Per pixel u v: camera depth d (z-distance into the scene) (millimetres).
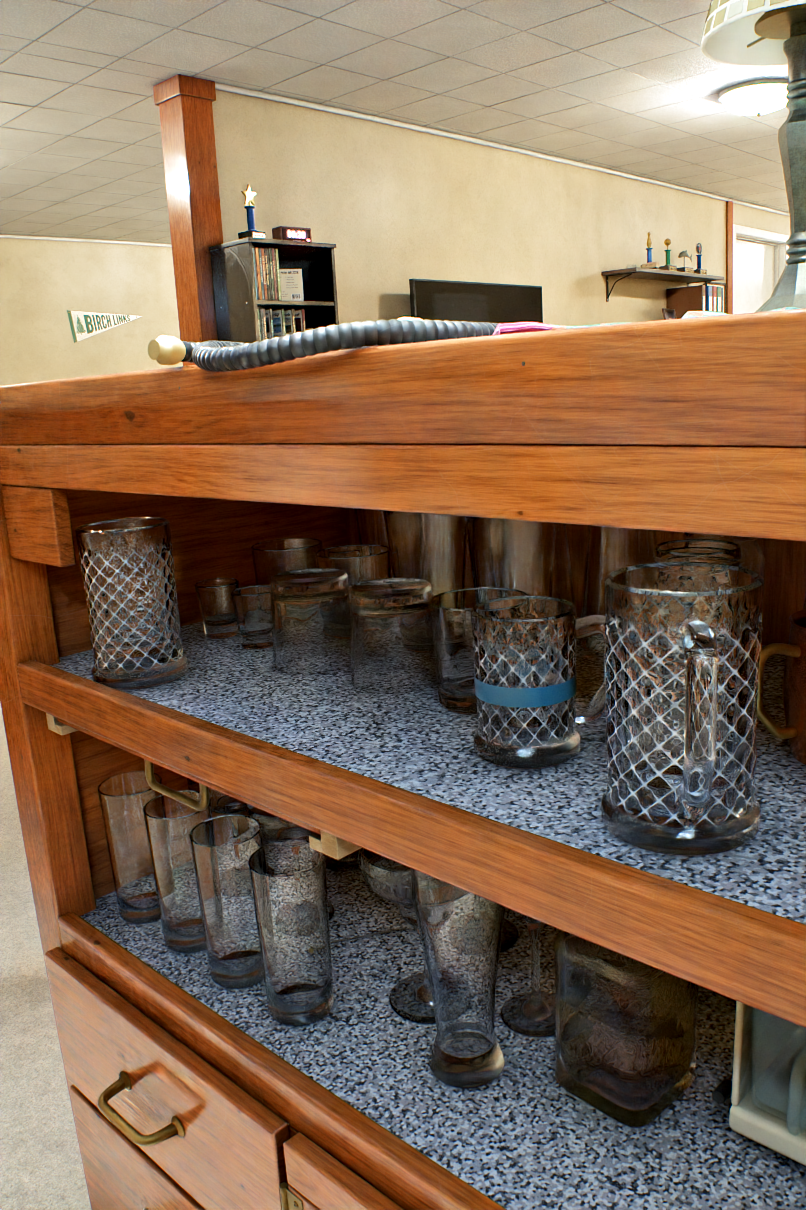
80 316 6789
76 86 3447
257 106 3687
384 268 4280
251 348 570
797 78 677
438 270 4534
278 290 3569
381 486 570
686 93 3985
